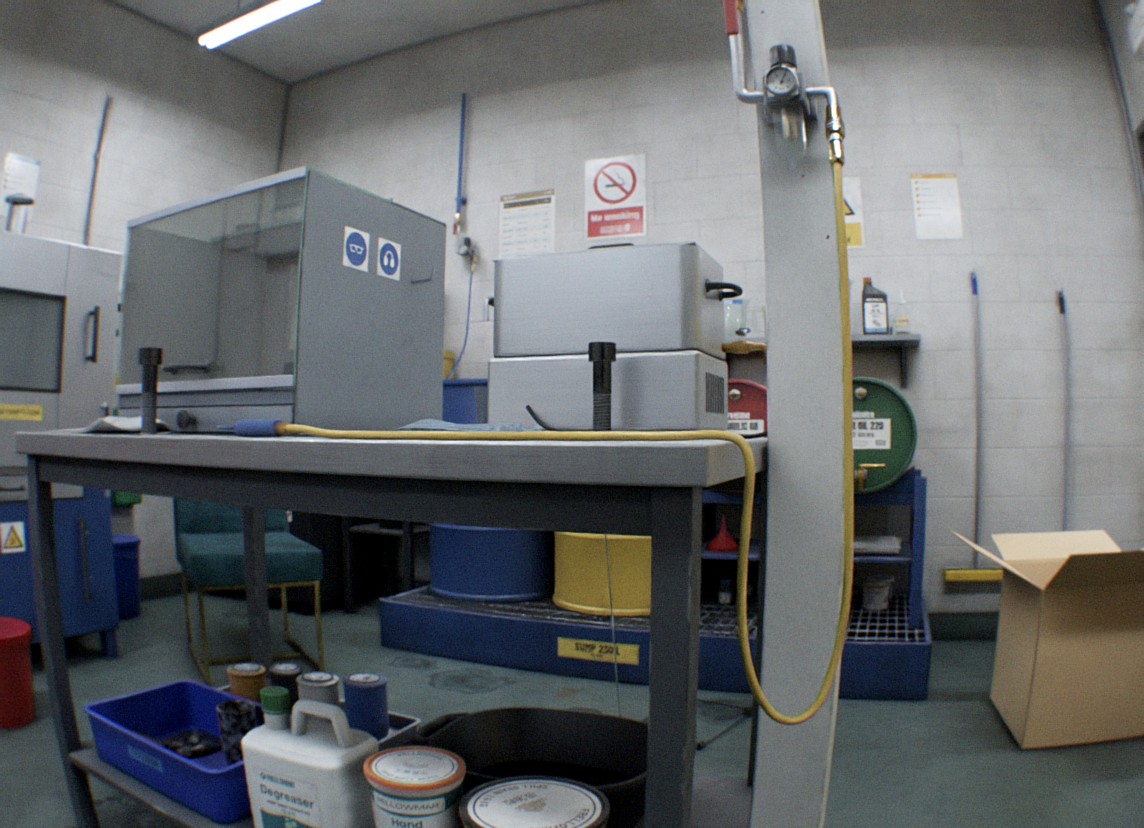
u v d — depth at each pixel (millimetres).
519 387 1248
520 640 2772
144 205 3424
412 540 3449
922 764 1744
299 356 1196
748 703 2360
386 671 2676
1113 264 2676
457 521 827
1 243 1964
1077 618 1694
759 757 962
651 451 720
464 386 3069
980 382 2858
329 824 957
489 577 3035
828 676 812
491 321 3760
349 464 850
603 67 3574
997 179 2879
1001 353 2879
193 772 1050
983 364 2908
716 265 1264
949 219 2963
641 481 722
